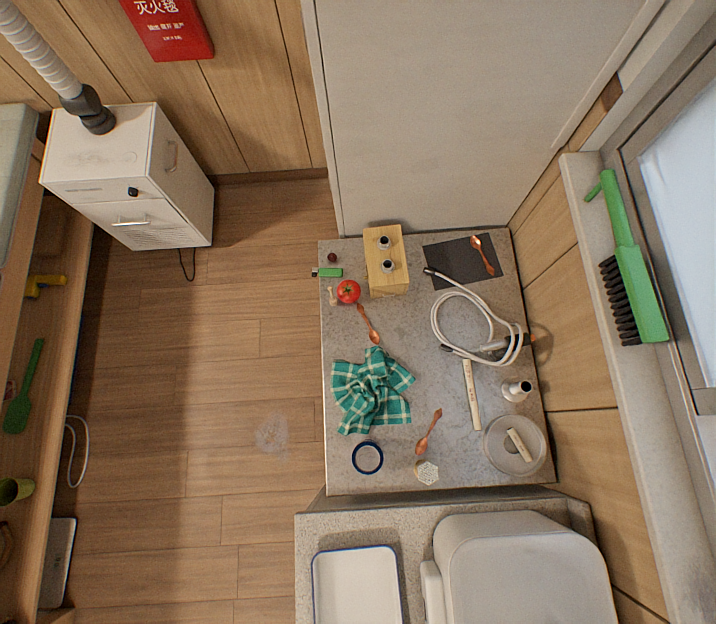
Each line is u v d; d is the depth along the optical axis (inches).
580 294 28.23
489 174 32.19
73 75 45.47
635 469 22.01
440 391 35.36
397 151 28.78
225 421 63.68
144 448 62.80
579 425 29.51
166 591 57.04
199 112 59.05
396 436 34.36
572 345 29.77
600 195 26.49
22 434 56.67
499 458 33.48
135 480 61.47
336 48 20.63
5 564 51.64
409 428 34.52
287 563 57.66
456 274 38.50
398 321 37.33
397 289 36.19
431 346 36.56
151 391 65.37
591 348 27.29
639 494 21.83
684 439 21.61
